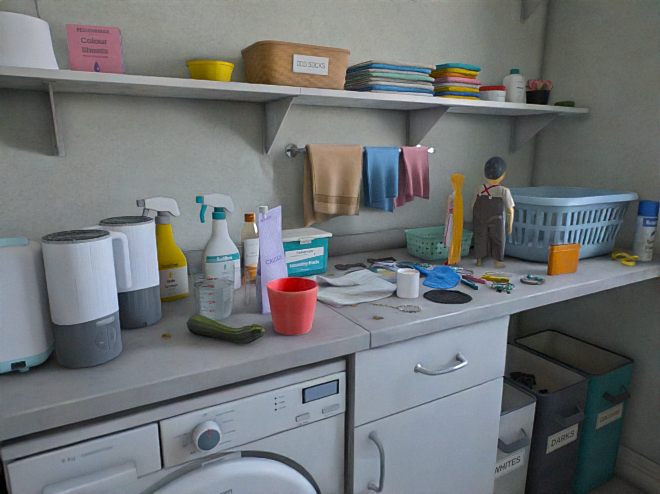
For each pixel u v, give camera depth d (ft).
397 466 3.513
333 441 3.219
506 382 5.098
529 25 6.125
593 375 5.264
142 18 3.897
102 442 2.418
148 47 3.960
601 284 4.351
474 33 5.691
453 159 5.906
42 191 3.775
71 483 2.343
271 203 4.787
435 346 3.473
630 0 5.340
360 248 5.385
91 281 2.479
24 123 3.632
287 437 3.020
